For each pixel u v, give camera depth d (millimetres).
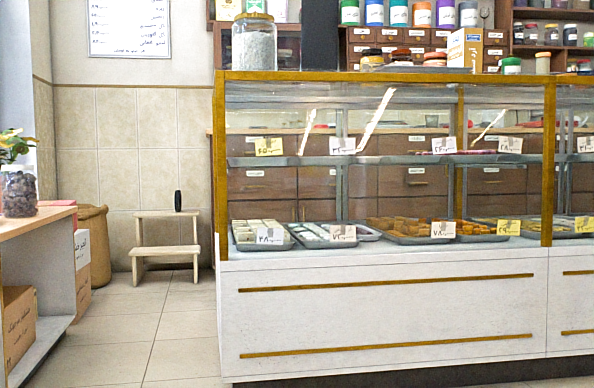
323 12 1497
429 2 3473
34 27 2950
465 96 2104
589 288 1654
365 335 1544
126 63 3342
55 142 3308
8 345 1572
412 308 1562
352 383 1591
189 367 1834
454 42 1864
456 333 1591
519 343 1628
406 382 1620
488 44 3525
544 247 1620
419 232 1689
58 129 3305
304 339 1514
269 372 1504
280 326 1500
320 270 1507
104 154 3361
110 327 2286
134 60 3349
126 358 1924
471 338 1597
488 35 3520
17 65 2871
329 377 1577
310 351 1517
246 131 3046
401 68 1580
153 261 3373
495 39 3530
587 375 1723
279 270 1487
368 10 3428
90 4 3270
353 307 1531
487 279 1592
